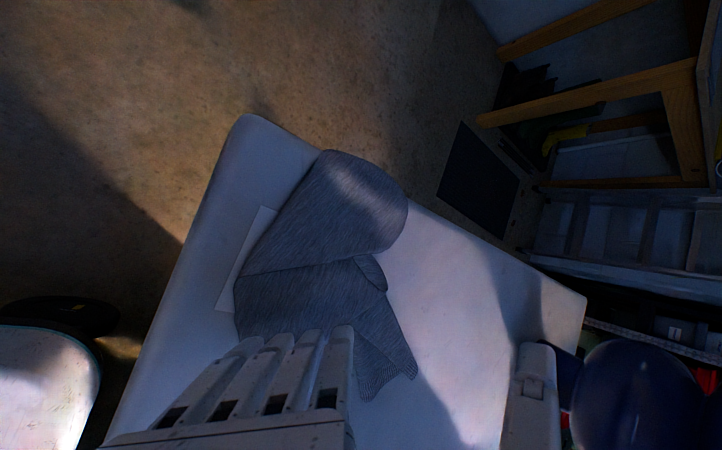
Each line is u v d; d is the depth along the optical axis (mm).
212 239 172
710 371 1337
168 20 718
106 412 720
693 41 1167
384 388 269
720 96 1105
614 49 1362
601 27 1284
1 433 369
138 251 727
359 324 233
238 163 177
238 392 112
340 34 997
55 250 641
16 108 588
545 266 1977
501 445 77
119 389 731
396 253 262
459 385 343
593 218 1788
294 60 912
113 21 660
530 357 113
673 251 1463
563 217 1928
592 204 1764
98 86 656
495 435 409
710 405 296
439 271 300
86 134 652
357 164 230
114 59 667
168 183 750
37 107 605
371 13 1063
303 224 193
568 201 1860
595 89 1060
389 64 1133
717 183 1309
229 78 810
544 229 2000
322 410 86
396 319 257
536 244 2008
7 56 575
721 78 1069
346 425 88
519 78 1555
